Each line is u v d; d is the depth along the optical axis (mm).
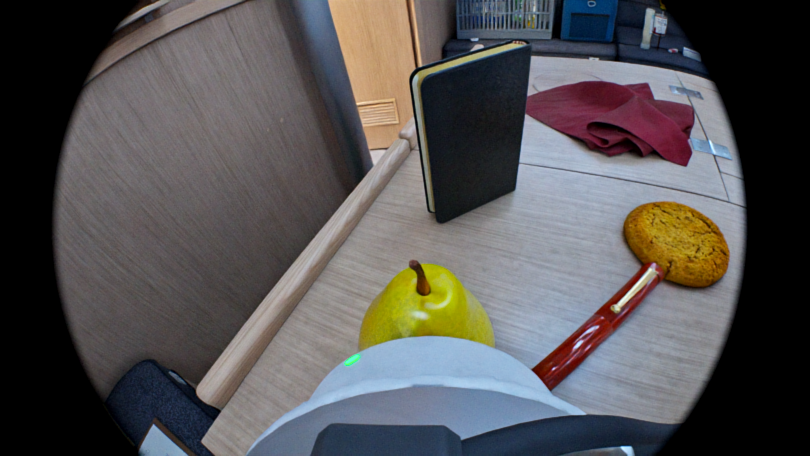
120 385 493
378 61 1383
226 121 639
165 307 599
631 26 1433
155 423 431
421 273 130
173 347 629
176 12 472
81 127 394
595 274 222
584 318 201
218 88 602
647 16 1053
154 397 470
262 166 756
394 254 271
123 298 516
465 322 139
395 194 328
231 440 183
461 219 286
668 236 217
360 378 71
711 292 190
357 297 246
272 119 748
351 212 297
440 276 141
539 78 472
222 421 192
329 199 1025
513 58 202
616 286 212
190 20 501
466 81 199
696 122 332
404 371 69
